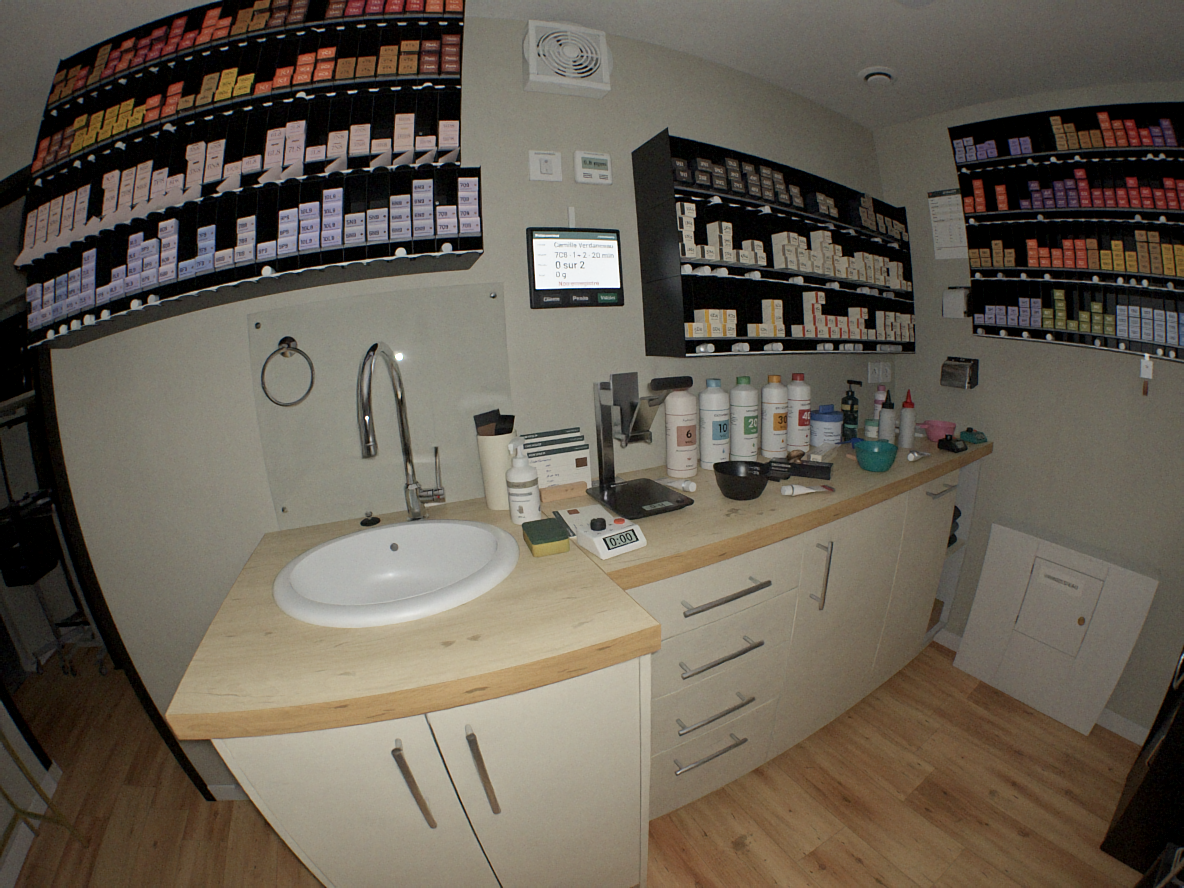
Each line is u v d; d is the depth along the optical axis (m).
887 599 1.176
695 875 0.856
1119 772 0.559
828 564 0.929
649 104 1.078
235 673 0.440
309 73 0.598
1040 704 1.003
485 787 0.502
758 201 1.109
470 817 0.555
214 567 0.876
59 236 0.417
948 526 1.282
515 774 0.567
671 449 1.178
